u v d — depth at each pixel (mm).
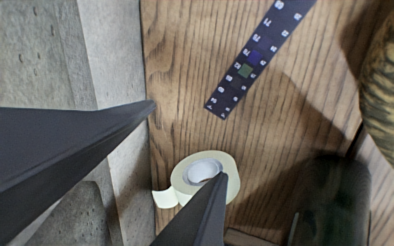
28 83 183
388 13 198
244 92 265
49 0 183
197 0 234
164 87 293
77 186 260
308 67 234
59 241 257
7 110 67
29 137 66
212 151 317
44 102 198
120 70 264
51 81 199
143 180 374
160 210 417
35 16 176
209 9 235
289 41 228
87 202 277
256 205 343
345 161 255
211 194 97
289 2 213
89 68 235
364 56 216
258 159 303
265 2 218
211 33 245
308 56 229
